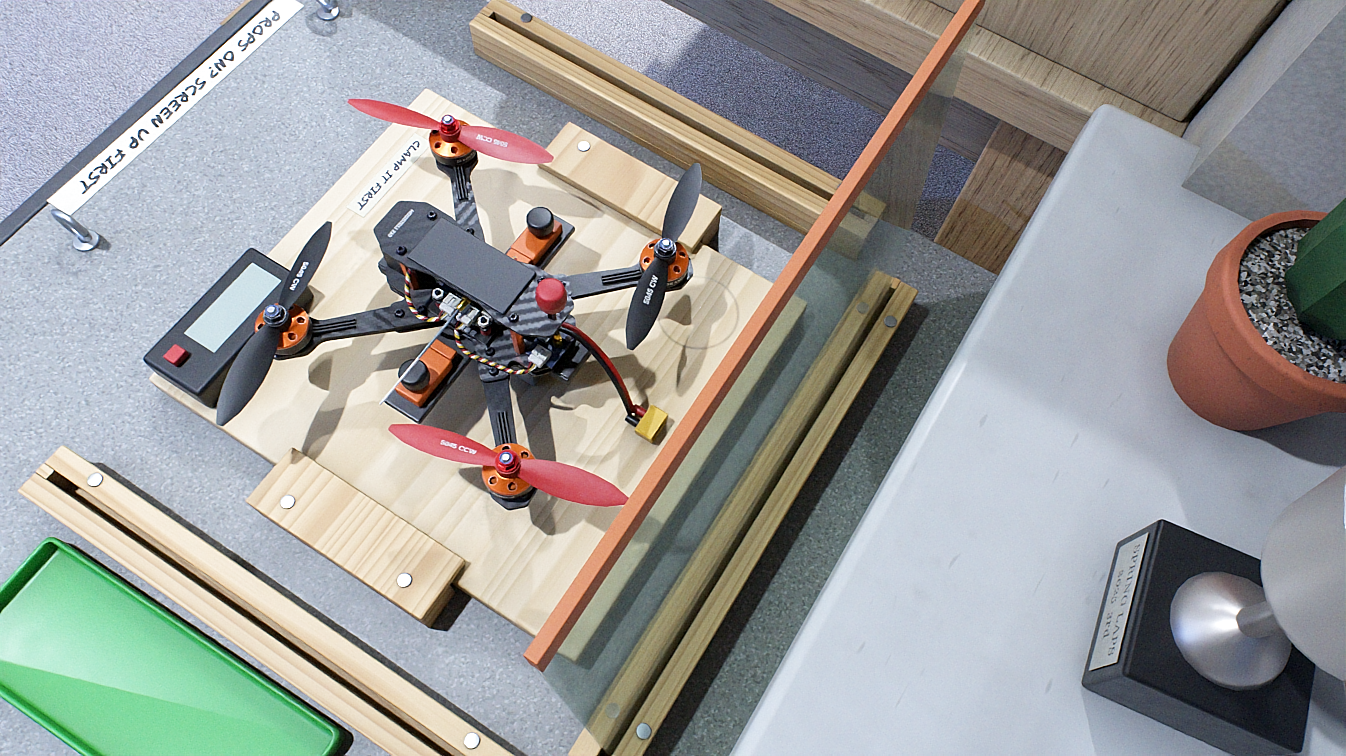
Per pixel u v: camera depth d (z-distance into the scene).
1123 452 0.403
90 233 0.635
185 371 0.558
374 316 0.549
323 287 0.608
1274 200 0.438
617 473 0.569
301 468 0.553
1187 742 0.358
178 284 0.626
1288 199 0.434
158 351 0.562
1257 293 0.366
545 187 0.646
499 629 0.550
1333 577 0.247
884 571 0.378
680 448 0.315
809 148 1.631
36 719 0.507
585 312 0.611
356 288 0.609
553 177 0.650
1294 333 0.360
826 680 0.360
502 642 0.547
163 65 1.630
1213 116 0.484
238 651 0.538
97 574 0.547
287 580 0.555
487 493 0.561
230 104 0.684
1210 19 0.486
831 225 0.355
